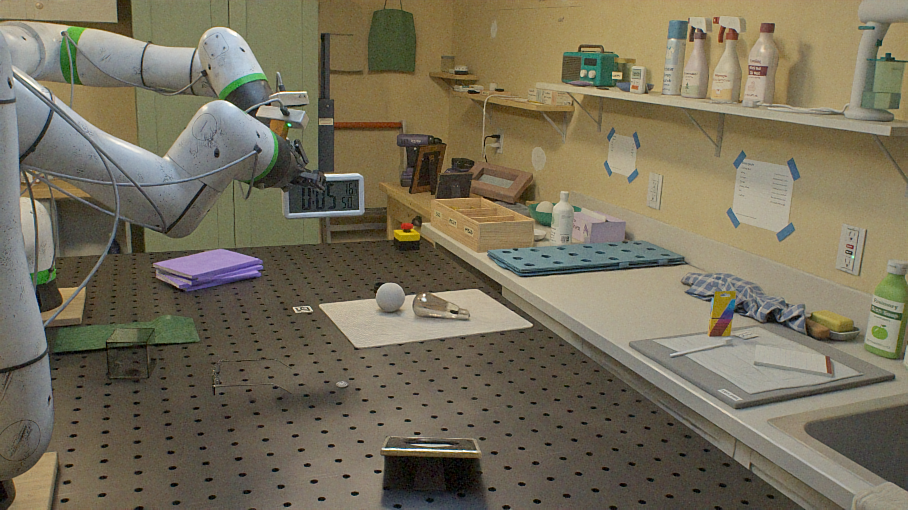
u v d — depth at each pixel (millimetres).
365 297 2101
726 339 1748
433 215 2832
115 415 1392
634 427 1431
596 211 2854
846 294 1929
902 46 1764
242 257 2261
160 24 3242
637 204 2739
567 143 3146
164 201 1193
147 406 1432
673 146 2539
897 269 1712
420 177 3505
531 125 3413
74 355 1643
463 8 4000
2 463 876
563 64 2844
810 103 2018
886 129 1570
